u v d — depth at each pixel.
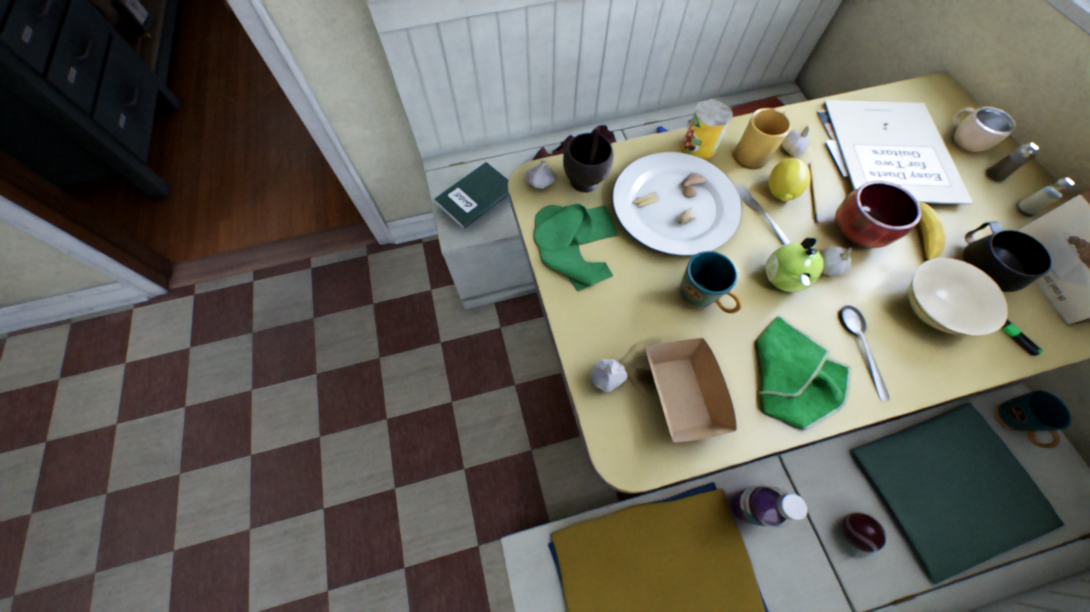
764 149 0.903
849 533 0.884
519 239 1.339
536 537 0.935
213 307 1.676
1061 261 0.784
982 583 0.887
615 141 1.352
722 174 0.926
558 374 1.541
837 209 0.862
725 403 0.711
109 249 1.482
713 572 0.899
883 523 0.936
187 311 1.670
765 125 0.935
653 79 1.356
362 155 1.380
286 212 1.864
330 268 1.742
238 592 1.276
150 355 1.596
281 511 1.366
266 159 1.995
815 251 0.744
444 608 1.251
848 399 0.740
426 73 1.142
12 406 1.523
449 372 1.550
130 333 1.635
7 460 1.446
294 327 1.635
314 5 0.978
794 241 0.877
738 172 0.955
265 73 2.248
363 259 1.757
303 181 1.936
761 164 0.947
